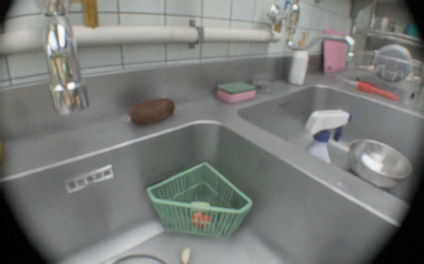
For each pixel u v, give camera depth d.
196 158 0.423
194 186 0.424
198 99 0.515
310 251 0.274
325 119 0.367
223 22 0.518
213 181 0.409
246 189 0.368
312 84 0.728
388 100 0.628
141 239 0.356
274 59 0.693
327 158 0.402
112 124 0.366
